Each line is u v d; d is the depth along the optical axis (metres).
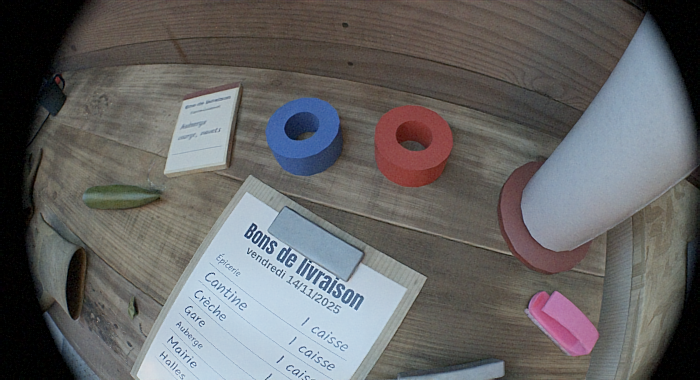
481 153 0.359
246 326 0.283
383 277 0.301
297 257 0.312
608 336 0.267
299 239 0.311
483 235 0.319
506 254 0.310
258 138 0.380
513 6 0.233
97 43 0.433
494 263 0.306
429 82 0.379
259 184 0.349
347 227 0.329
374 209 0.336
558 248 0.277
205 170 0.361
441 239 0.320
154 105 0.425
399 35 0.322
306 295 0.296
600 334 0.287
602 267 0.291
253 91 0.415
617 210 0.179
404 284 0.299
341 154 0.365
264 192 0.345
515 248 0.299
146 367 0.257
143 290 0.303
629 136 0.135
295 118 0.349
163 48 0.436
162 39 0.410
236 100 0.395
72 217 0.347
